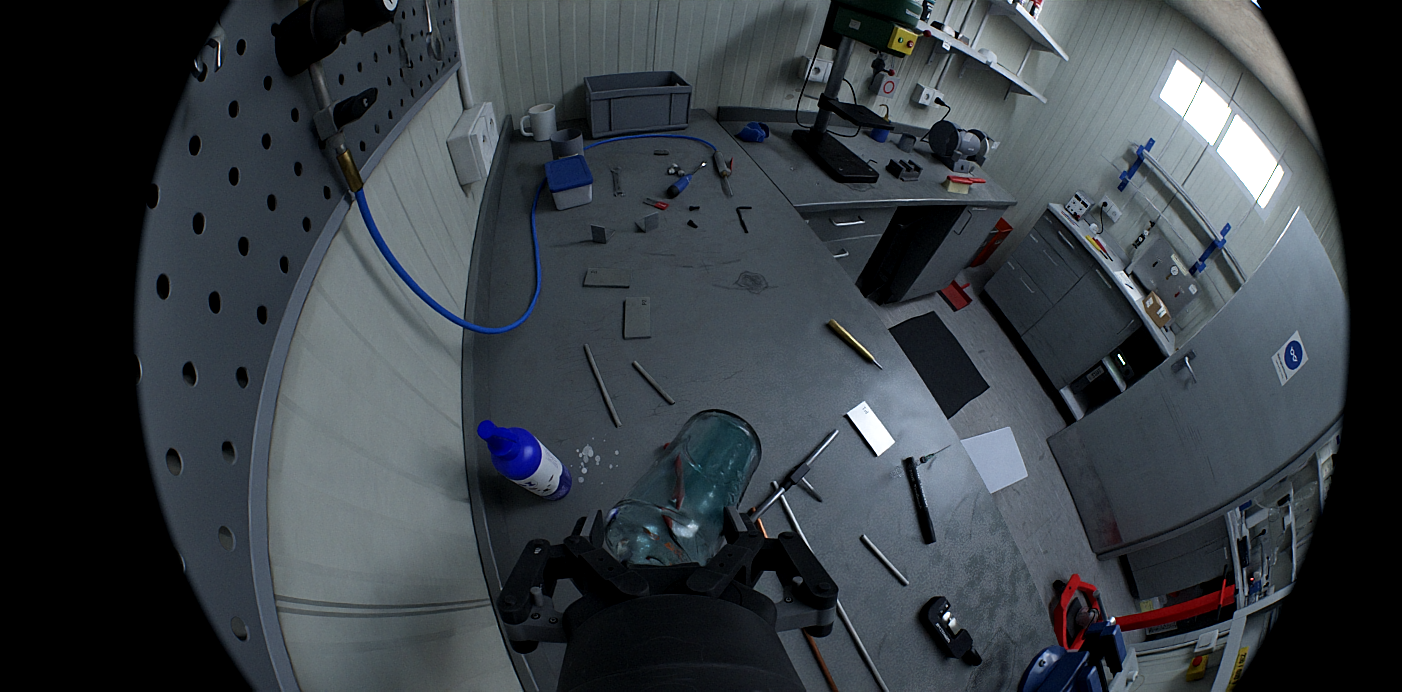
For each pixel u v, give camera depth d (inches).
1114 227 57.75
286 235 3.31
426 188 12.89
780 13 36.04
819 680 11.19
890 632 12.85
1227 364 20.73
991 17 41.41
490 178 24.74
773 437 18.66
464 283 17.70
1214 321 23.55
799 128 50.83
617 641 2.53
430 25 7.04
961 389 67.30
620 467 16.24
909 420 20.62
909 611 13.58
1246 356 16.45
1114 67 39.74
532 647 3.41
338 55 3.58
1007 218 89.45
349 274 6.68
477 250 19.75
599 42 31.59
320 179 4.38
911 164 47.96
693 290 23.86
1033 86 60.10
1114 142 49.71
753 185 33.38
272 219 2.75
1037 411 67.90
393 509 6.44
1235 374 18.82
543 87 32.99
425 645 4.60
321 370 4.92
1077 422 54.85
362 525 4.80
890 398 21.38
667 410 18.54
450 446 11.67
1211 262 31.86
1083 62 47.30
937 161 56.86
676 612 3.01
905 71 49.72
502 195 27.07
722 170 32.77
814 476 17.67
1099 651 8.17
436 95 13.05
